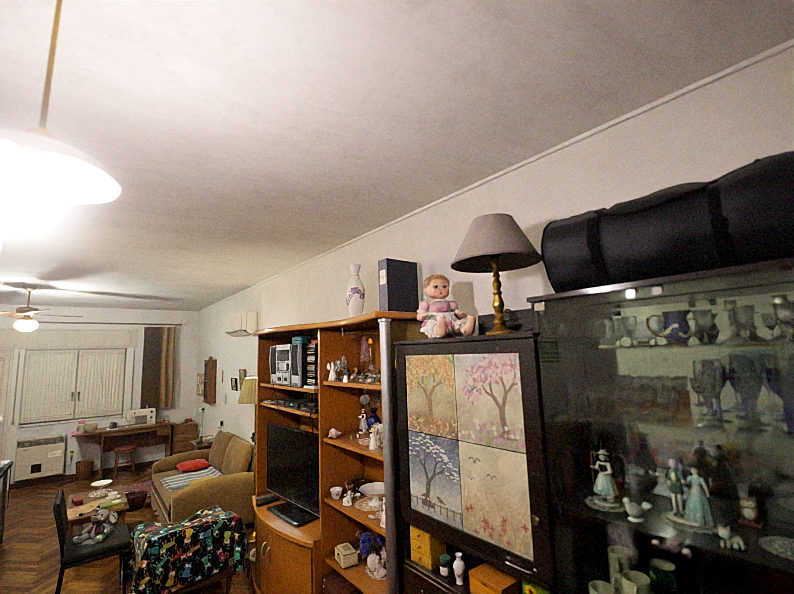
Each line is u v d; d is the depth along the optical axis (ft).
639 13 3.500
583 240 4.193
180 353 23.765
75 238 9.291
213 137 5.275
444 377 5.678
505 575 5.039
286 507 9.892
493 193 6.794
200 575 9.065
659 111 4.808
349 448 7.719
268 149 5.650
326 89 4.408
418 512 5.892
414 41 3.761
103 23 3.382
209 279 14.826
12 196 6.801
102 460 20.622
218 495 12.853
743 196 3.161
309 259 12.276
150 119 4.807
